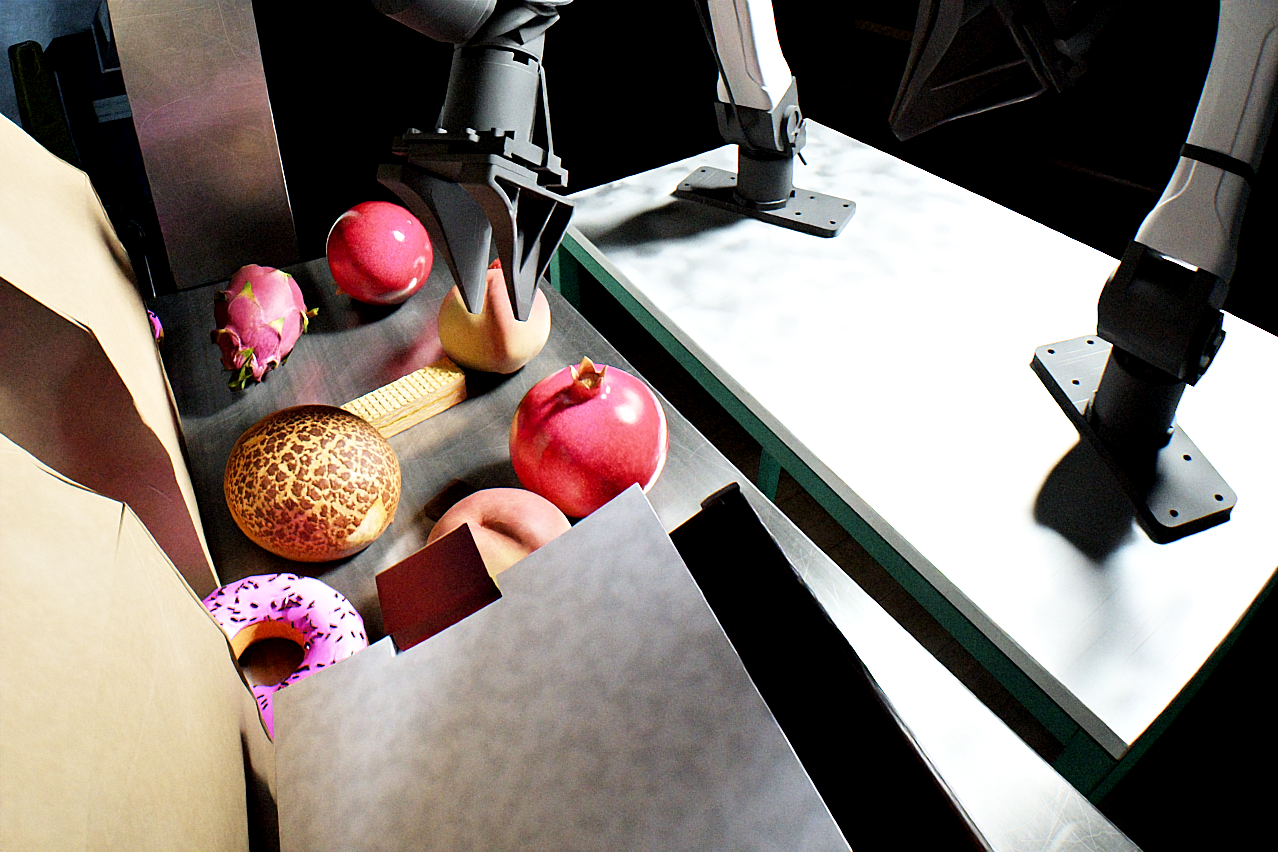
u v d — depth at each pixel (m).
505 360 0.513
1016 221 0.621
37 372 0.323
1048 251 0.561
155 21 0.675
